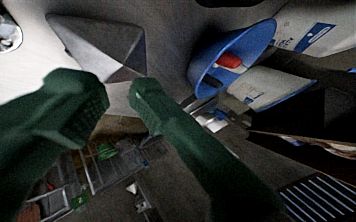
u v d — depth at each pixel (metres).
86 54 0.087
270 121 0.823
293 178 1.842
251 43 0.189
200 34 0.151
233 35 0.129
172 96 0.277
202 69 0.154
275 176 1.936
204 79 0.227
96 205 1.947
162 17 0.107
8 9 0.061
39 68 0.090
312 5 0.175
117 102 0.182
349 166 0.494
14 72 0.085
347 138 0.274
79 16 0.078
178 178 2.596
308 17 0.179
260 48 0.192
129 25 0.090
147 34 0.113
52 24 0.067
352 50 0.251
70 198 1.022
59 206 1.055
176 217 2.399
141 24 0.103
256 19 0.190
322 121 0.412
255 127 0.917
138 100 0.054
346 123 0.322
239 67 0.202
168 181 2.672
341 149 0.380
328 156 0.604
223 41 0.134
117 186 2.457
